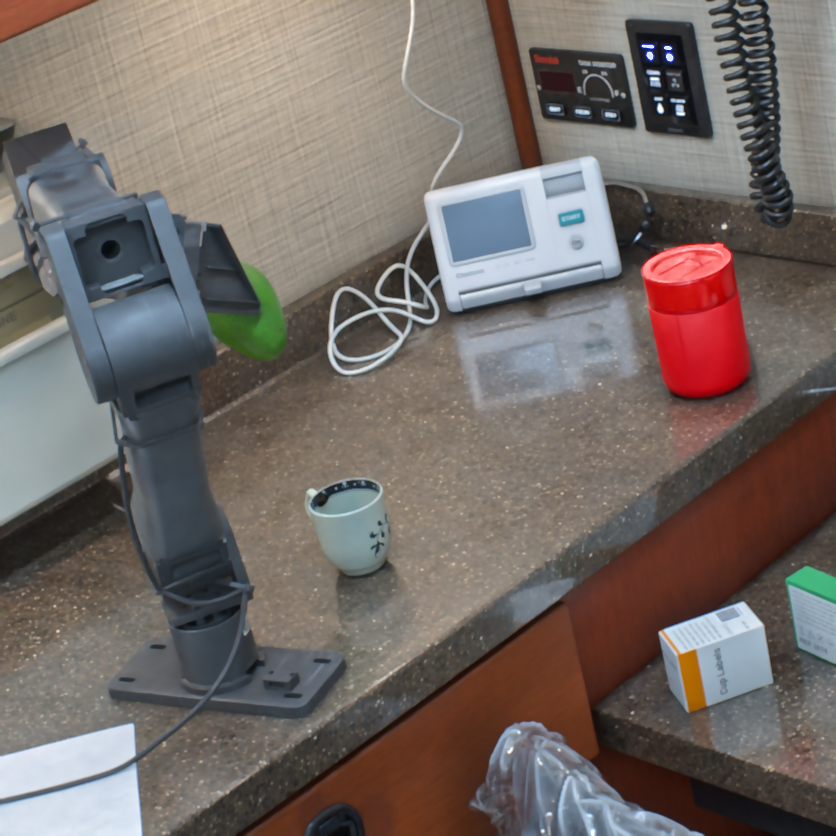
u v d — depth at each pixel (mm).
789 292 2173
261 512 1979
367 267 2318
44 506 2064
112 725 1692
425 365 2200
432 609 1757
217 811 1574
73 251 1474
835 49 2114
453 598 1766
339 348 2286
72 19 2040
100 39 2066
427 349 2235
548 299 2287
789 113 2191
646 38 2279
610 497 1866
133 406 1485
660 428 1964
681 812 2012
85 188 1586
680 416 1977
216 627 1669
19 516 2045
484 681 1770
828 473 2102
